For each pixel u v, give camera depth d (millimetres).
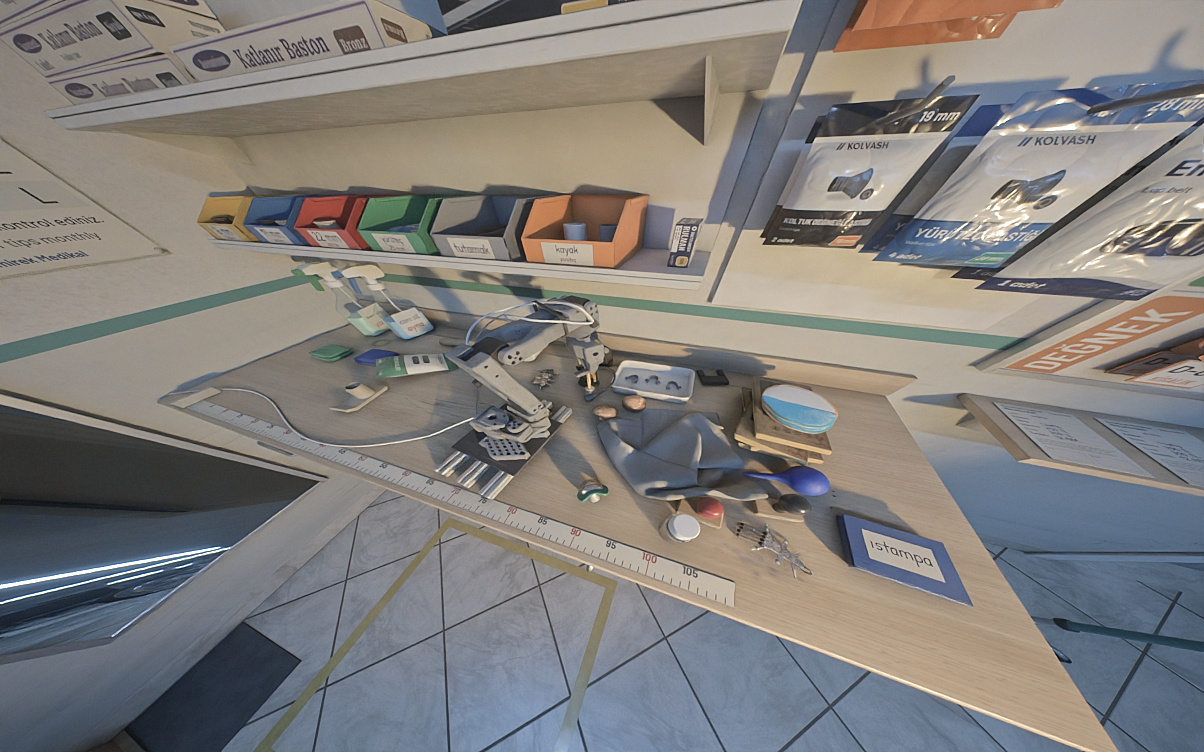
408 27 233
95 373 493
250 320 647
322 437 465
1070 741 208
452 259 371
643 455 410
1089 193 201
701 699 691
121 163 456
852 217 242
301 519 892
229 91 269
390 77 221
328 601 864
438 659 756
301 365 647
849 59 233
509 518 350
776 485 381
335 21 221
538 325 278
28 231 407
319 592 883
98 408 506
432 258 381
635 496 372
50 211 416
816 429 381
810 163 232
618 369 569
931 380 483
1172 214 199
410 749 638
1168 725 648
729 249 400
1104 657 738
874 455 418
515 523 344
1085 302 330
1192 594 843
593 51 177
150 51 289
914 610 271
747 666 736
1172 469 354
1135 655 740
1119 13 187
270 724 671
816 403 400
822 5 222
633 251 378
